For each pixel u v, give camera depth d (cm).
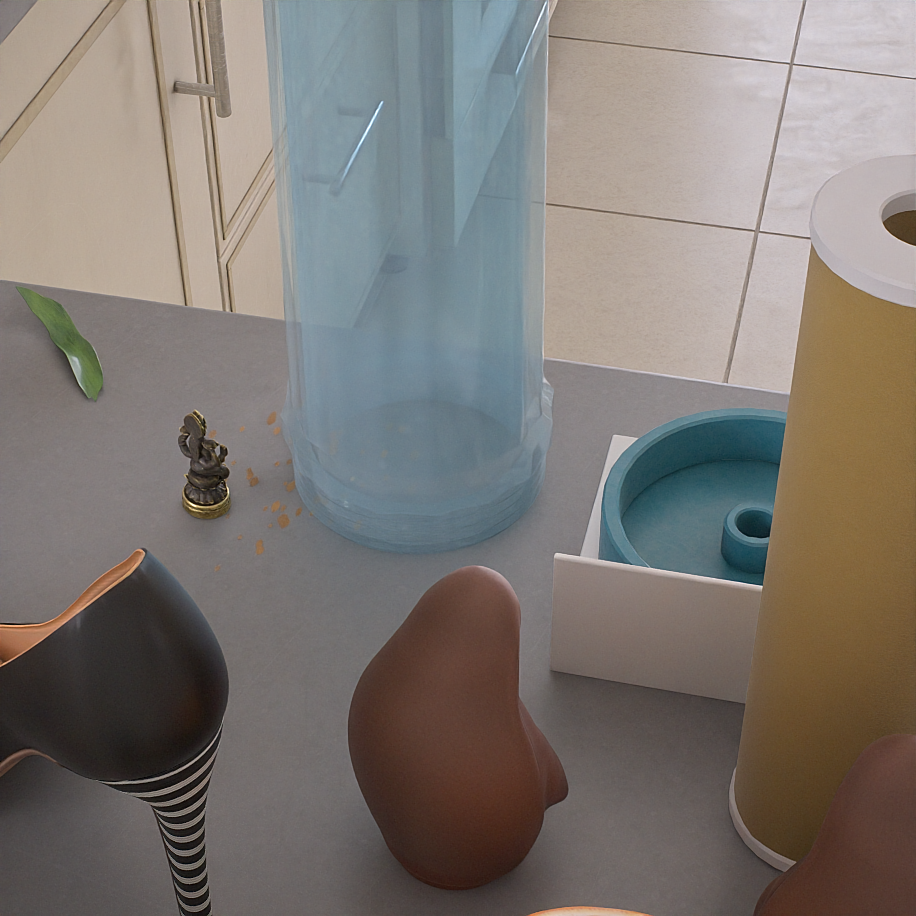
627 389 82.7
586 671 69.9
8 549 75.4
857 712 57.4
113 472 78.9
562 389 82.8
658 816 65.3
